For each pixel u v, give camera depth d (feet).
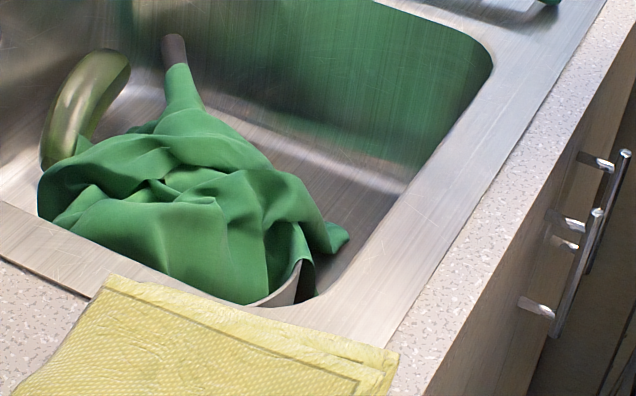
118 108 3.238
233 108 3.232
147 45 3.286
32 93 3.022
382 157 3.084
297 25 3.008
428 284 2.035
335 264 2.803
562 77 2.658
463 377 2.468
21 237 2.009
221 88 3.237
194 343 1.814
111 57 3.112
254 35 3.093
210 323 1.850
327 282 2.749
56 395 1.645
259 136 3.183
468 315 1.984
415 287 2.011
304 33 3.011
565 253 4.028
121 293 1.881
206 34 3.171
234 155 2.709
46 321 1.867
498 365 3.192
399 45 2.890
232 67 3.189
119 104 3.252
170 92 2.843
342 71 3.018
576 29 2.835
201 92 3.263
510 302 2.808
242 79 3.195
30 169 2.973
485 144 2.386
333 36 2.972
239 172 2.528
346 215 2.959
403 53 2.898
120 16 3.217
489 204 2.239
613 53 2.778
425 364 1.878
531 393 5.235
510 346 3.327
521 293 2.996
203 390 1.741
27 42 2.920
